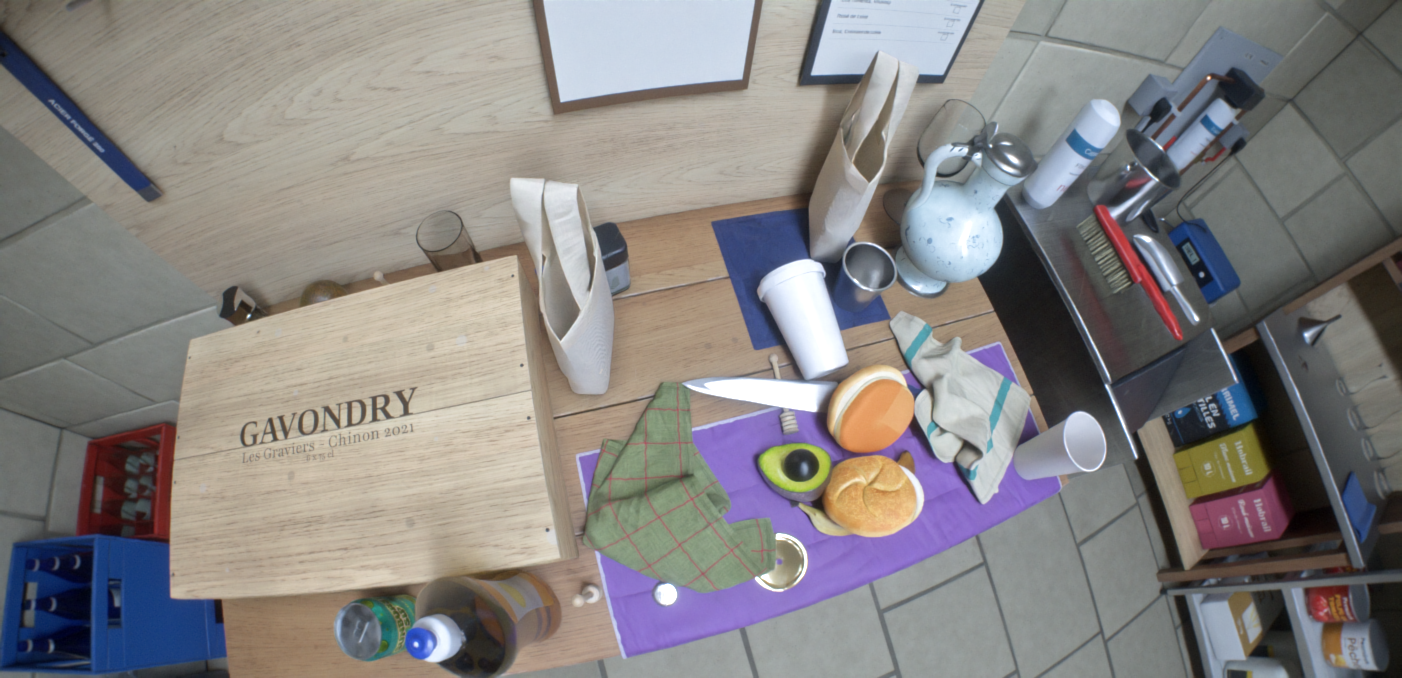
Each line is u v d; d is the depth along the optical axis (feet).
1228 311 4.097
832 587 1.722
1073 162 2.107
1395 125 1.844
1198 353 2.447
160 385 2.346
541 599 1.466
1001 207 2.603
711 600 1.684
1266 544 3.138
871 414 1.827
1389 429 2.189
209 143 1.185
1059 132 2.686
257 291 1.926
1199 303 2.342
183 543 1.192
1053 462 1.709
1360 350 2.477
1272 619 3.048
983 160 1.677
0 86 0.587
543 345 2.091
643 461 1.877
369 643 1.194
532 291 2.098
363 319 1.681
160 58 0.857
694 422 1.994
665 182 2.228
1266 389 3.645
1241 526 3.387
